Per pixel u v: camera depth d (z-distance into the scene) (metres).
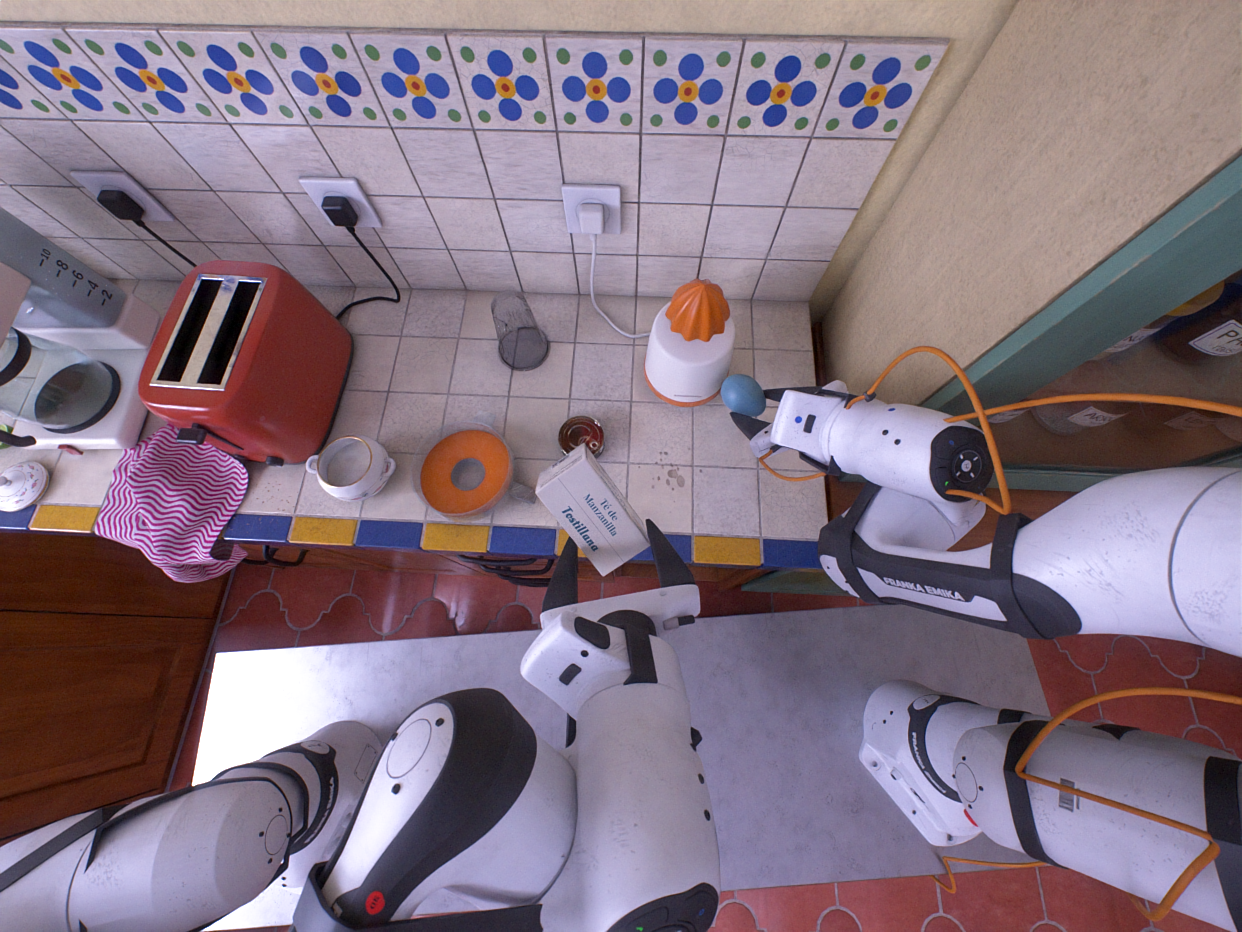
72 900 0.392
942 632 0.813
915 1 0.489
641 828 0.275
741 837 0.724
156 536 0.748
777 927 1.328
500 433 0.832
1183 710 1.485
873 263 0.747
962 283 0.537
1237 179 0.293
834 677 0.793
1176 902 0.352
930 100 0.576
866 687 0.788
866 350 0.757
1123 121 0.363
